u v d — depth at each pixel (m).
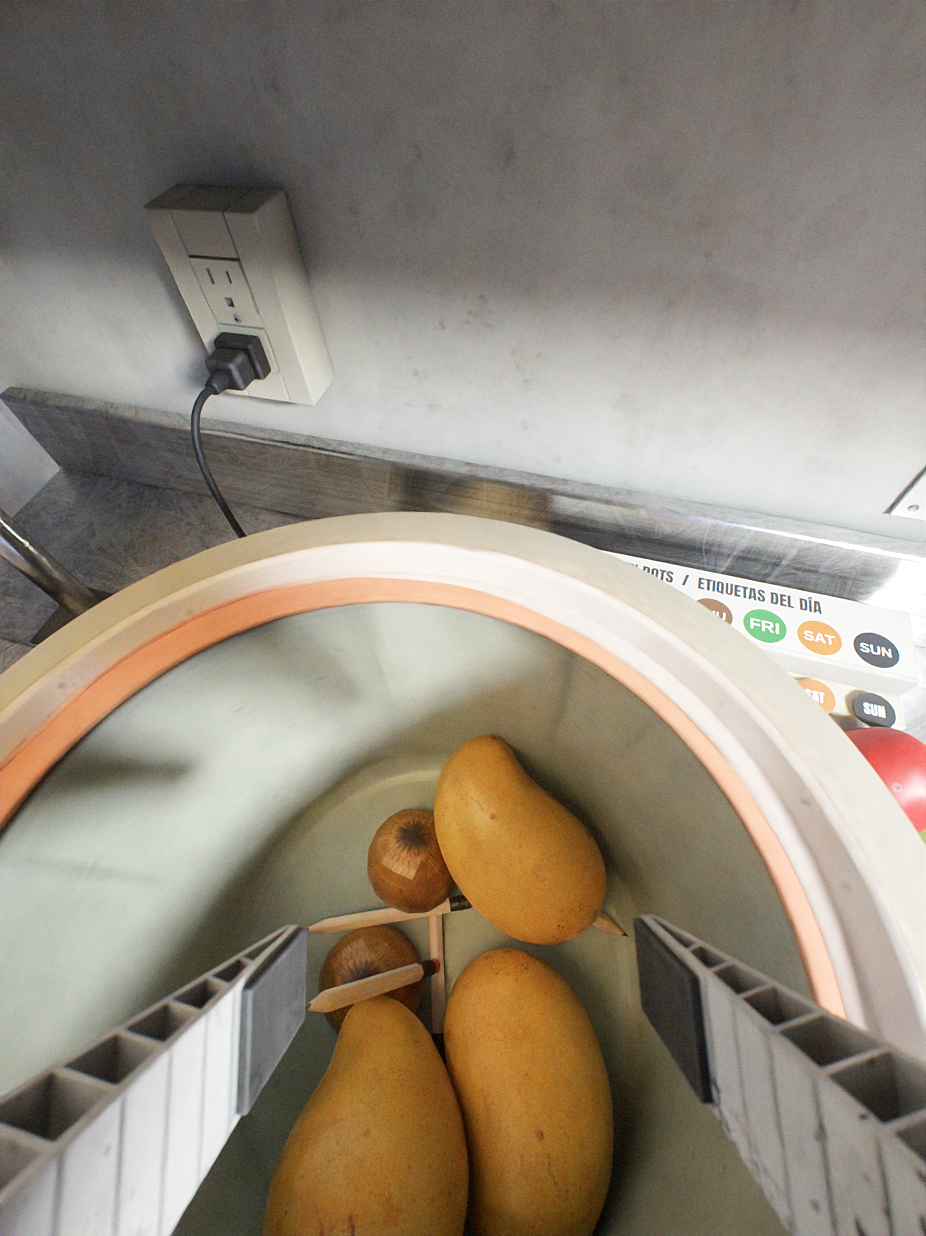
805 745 0.122
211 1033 0.080
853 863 0.108
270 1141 0.251
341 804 0.340
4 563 0.493
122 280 0.367
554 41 0.208
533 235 0.268
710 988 0.084
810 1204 0.059
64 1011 0.168
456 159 0.251
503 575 0.158
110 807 0.178
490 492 0.398
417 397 0.374
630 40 0.201
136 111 0.274
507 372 0.336
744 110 0.207
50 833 0.157
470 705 0.260
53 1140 0.061
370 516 0.175
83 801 0.166
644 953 0.111
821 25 0.183
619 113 0.220
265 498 0.495
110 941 0.192
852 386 0.280
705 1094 0.084
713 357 0.290
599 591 0.147
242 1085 0.086
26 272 0.386
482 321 0.314
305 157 0.269
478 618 0.181
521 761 0.314
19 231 0.358
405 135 0.249
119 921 0.196
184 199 0.284
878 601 0.368
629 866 0.274
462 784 0.266
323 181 0.276
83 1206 0.052
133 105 0.272
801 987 0.125
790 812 0.120
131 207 0.320
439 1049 0.264
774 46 0.191
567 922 0.251
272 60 0.240
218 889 0.271
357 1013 0.236
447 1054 0.234
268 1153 0.247
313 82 0.242
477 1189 0.196
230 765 0.231
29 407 0.490
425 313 0.320
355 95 0.242
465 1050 0.224
